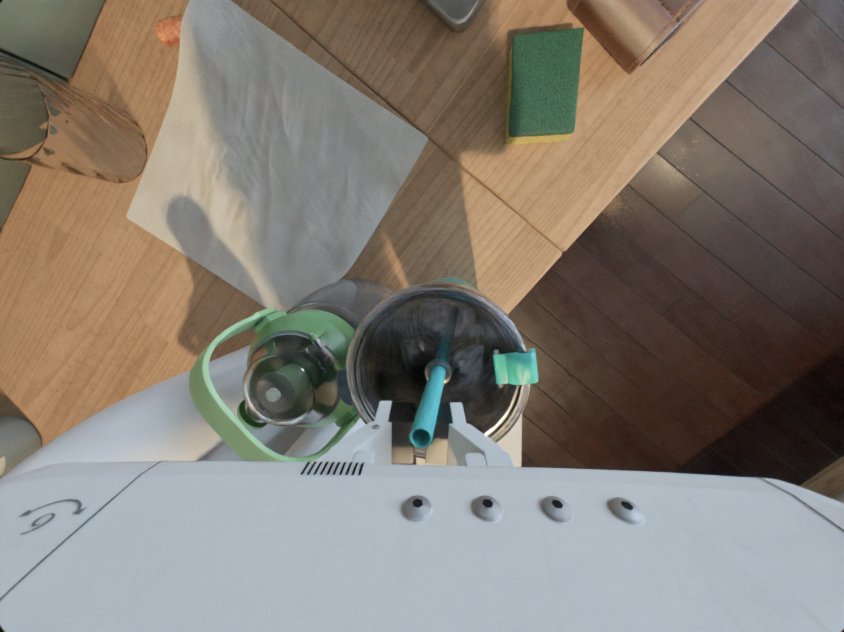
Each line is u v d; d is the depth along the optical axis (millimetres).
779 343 1144
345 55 312
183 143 345
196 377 162
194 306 380
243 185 346
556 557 58
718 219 1095
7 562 57
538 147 307
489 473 78
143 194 361
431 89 309
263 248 356
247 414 212
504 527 64
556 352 1238
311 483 73
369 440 102
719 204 1088
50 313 403
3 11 277
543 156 308
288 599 51
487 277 335
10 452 409
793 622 51
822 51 990
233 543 60
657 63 285
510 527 64
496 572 56
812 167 1044
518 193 317
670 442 1250
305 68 318
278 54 318
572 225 316
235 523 63
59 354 412
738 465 1236
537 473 79
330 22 309
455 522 64
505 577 55
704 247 1115
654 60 285
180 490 71
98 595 52
